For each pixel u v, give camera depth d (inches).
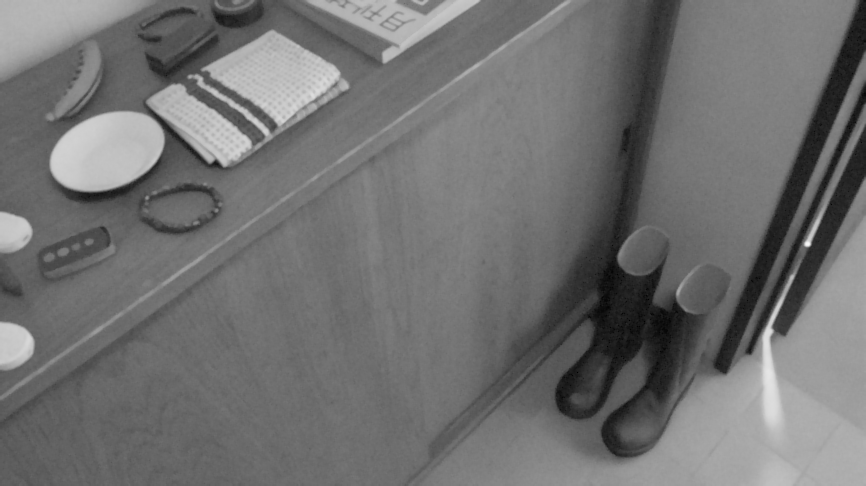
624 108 53.17
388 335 44.07
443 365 53.63
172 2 39.74
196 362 33.23
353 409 45.63
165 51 35.54
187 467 36.70
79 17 37.90
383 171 35.77
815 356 68.12
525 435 64.80
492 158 43.96
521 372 62.80
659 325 70.54
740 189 55.16
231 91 33.45
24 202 31.40
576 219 57.15
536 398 66.86
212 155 31.72
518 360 63.68
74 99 34.19
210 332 32.88
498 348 59.21
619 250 65.58
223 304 32.55
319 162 32.02
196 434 35.87
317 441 44.50
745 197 55.25
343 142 32.69
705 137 54.75
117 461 32.86
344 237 36.24
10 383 26.16
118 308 27.89
